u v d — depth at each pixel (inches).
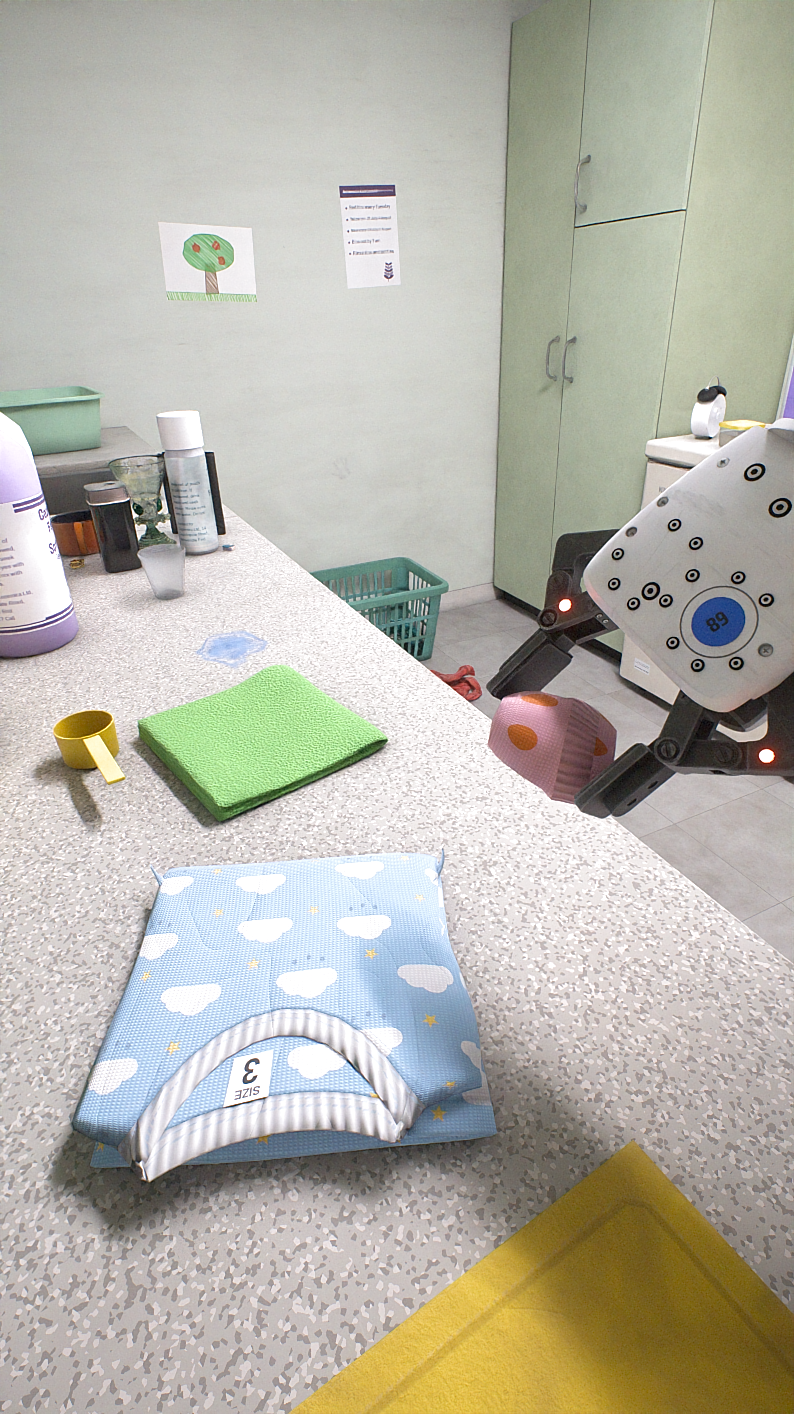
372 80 91.23
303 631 32.64
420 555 123.99
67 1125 13.08
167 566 41.77
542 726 13.07
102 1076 12.99
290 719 24.68
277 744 23.36
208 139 86.48
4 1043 14.61
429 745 23.85
